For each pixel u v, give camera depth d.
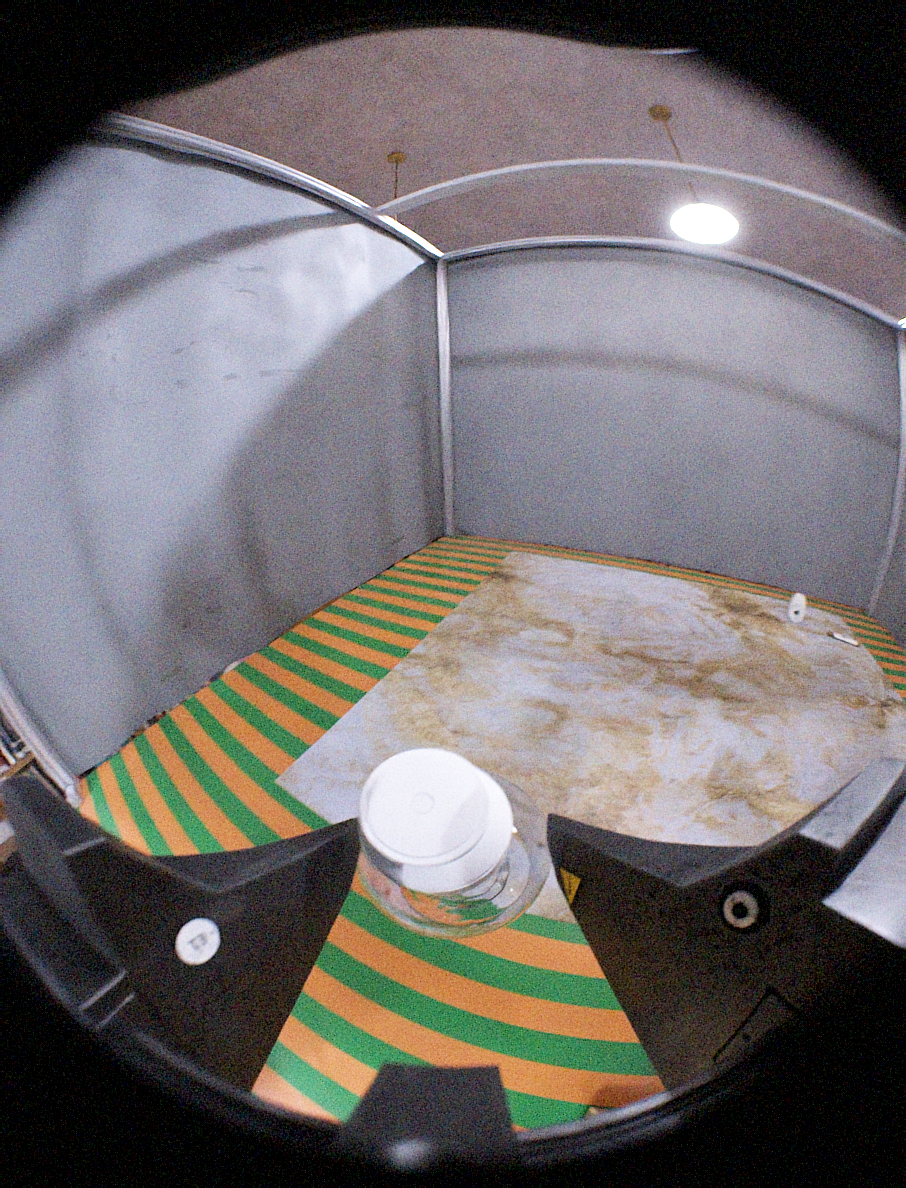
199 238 0.155
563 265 0.487
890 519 0.271
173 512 0.294
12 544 0.103
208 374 0.273
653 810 0.200
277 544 0.449
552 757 0.271
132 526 0.244
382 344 0.535
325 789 0.242
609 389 0.588
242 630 0.407
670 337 0.468
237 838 0.180
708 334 0.416
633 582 0.596
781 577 0.531
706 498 0.578
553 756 0.272
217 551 0.356
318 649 0.439
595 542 0.745
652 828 0.185
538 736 0.296
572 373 0.611
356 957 0.110
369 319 0.483
